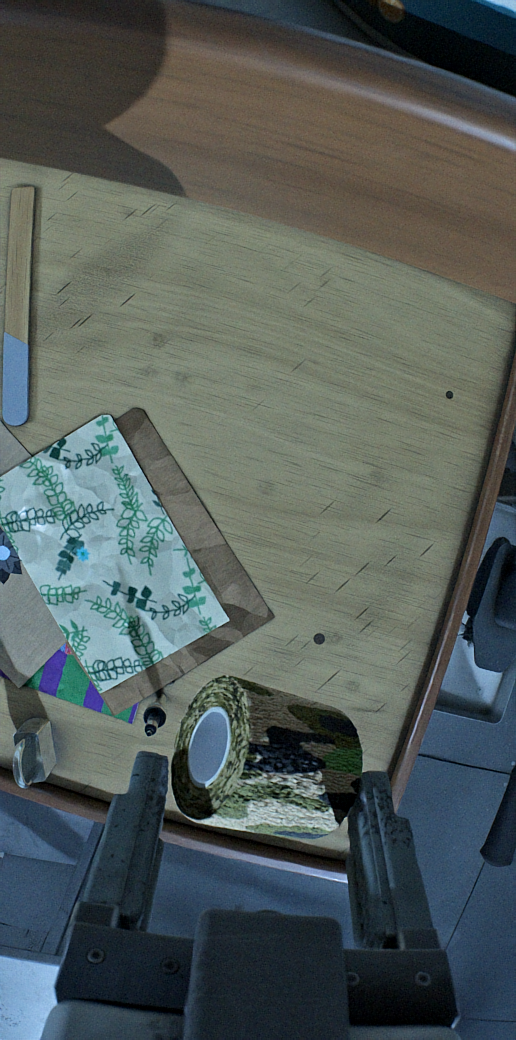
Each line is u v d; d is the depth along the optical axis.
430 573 0.571
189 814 0.202
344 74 0.092
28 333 0.558
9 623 0.557
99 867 0.160
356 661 0.569
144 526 0.559
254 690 0.206
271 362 0.567
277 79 0.095
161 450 0.563
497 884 1.514
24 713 0.560
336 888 1.502
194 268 0.565
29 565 0.554
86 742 0.562
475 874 1.513
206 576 0.563
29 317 0.561
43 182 0.561
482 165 0.102
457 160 0.103
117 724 0.563
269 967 0.108
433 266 0.150
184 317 0.565
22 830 1.231
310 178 0.126
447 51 0.123
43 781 0.561
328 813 0.201
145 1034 0.107
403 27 0.124
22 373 0.556
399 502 0.570
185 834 0.550
